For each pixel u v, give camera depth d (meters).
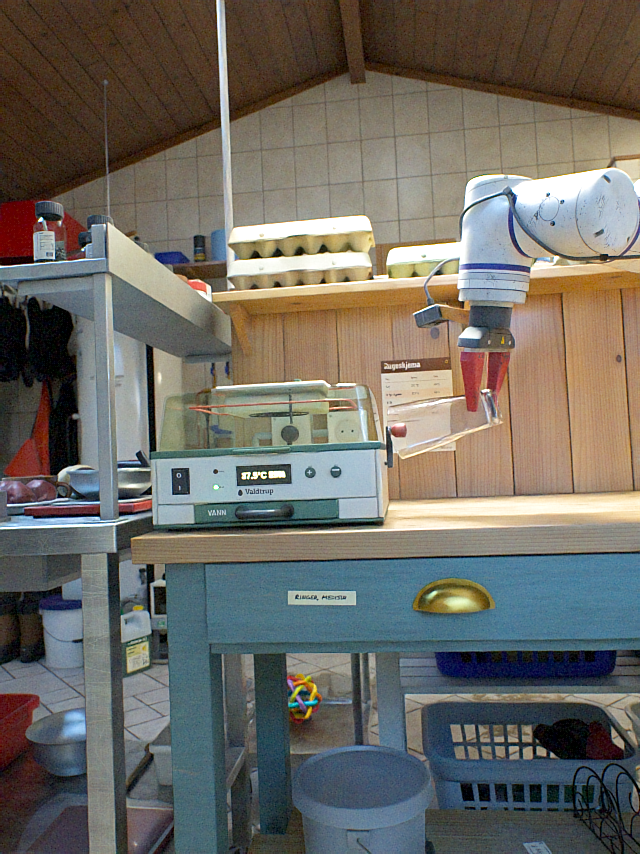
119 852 0.922
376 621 0.868
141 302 1.121
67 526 0.913
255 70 3.866
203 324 1.371
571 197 0.804
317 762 1.171
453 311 0.994
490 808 1.783
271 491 0.935
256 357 1.480
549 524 0.840
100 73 3.451
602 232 0.797
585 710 1.838
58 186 4.313
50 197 4.309
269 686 1.397
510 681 1.549
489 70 3.868
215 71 3.751
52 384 4.275
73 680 3.032
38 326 3.692
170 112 3.970
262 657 1.401
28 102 3.475
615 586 0.834
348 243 1.408
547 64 3.677
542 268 1.275
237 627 0.890
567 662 1.545
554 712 1.850
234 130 4.190
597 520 0.861
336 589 0.876
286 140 4.147
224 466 0.944
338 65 4.098
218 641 0.893
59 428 4.126
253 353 1.481
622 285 1.363
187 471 0.947
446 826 1.318
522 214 0.861
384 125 4.075
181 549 0.891
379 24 3.708
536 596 0.845
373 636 0.868
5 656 3.347
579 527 0.830
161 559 0.894
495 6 3.330
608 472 1.380
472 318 0.965
